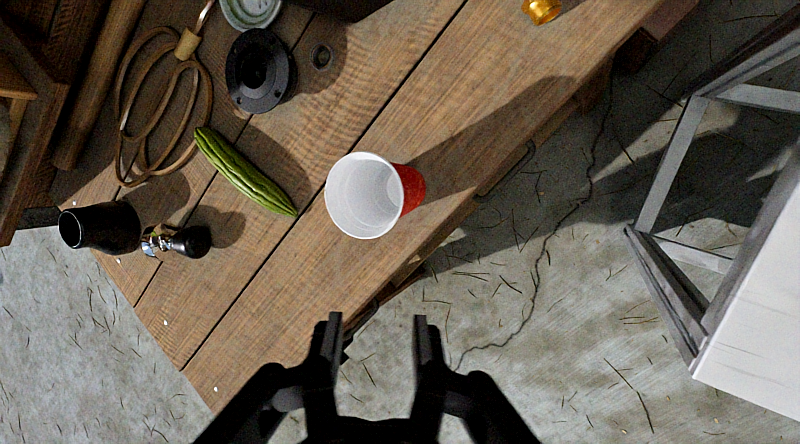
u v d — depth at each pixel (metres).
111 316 2.223
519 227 1.273
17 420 2.848
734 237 1.058
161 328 0.714
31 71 0.516
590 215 1.186
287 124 0.540
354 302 0.542
